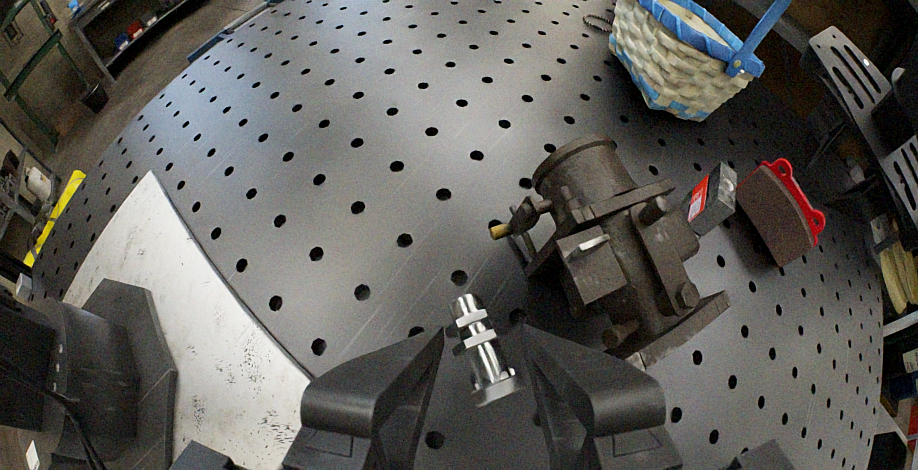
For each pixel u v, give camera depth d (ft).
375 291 0.732
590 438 0.197
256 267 0.746
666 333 0.413
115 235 0.717
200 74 1.174
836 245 0.822
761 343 0.660
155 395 0.499
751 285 0.761
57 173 4.096
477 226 0.814
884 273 1.558
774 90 2.537
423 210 0.831
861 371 0.539
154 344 0.556
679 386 0.627
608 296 0.492
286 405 0.562
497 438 0.592
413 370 0.311
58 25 3.153
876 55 0.978
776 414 0.552
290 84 1.078
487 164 0.903
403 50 1.164
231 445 0.504
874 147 0.223
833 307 0.689
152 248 0.705
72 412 0.252
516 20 1.314
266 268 0.746
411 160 0.904
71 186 2.534
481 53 1.161
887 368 1.642
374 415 0.212
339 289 0.731
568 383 0.252
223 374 0.576
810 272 0.762
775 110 1.228
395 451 0.286
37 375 0.230
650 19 0.801
